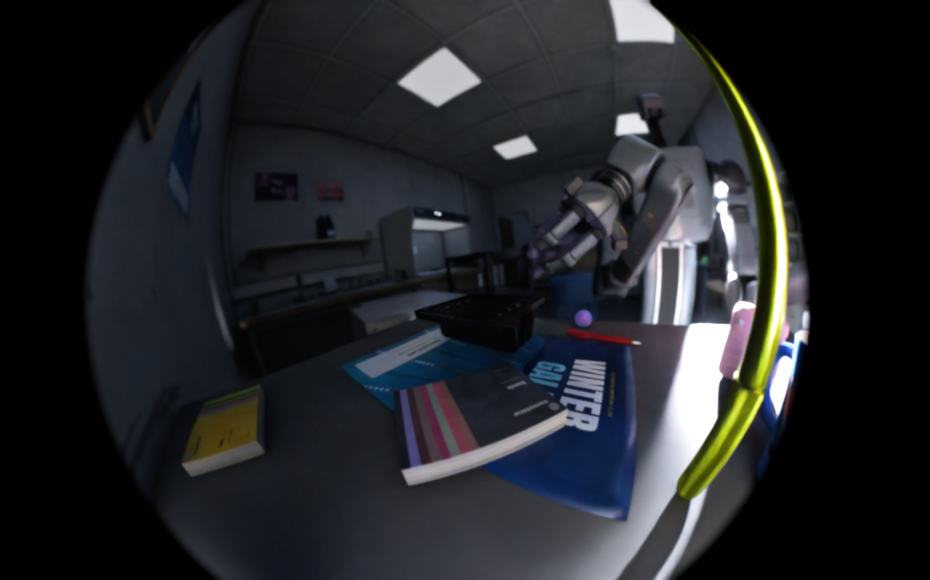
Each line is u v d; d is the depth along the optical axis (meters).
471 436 0.141
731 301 0.251
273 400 0.225
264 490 0.091
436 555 0.065
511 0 0.381
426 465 0.118
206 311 0.512
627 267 0.357
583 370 0.233
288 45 0.466
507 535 0.074
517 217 5.955
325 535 0.070
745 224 0.172
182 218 0.307
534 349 0.320
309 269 1.712
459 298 0.477
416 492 0.114
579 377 0.221
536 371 0.256
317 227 1.738
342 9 0.355
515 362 0.290
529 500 0.095
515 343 0.308
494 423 0.152
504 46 0.818
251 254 1.281
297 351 1.627
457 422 0.159
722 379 0.104
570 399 0.188
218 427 0.127
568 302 1.790
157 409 0.095
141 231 0.106
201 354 0.365
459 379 0.226
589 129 1.829
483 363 0.302
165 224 0.203
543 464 0.122
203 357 0.374
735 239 0.214
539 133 2.116
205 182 0.518
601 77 0.909
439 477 0.124
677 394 0.130
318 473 0.123
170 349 0.195
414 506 0.102
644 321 0.620
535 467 0.121
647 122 0.343
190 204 0.365
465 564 0.058
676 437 0.089
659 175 0.169
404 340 0.439
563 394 0.199
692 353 0.176
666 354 0.202
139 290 0.110
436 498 0.108
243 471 0.101
